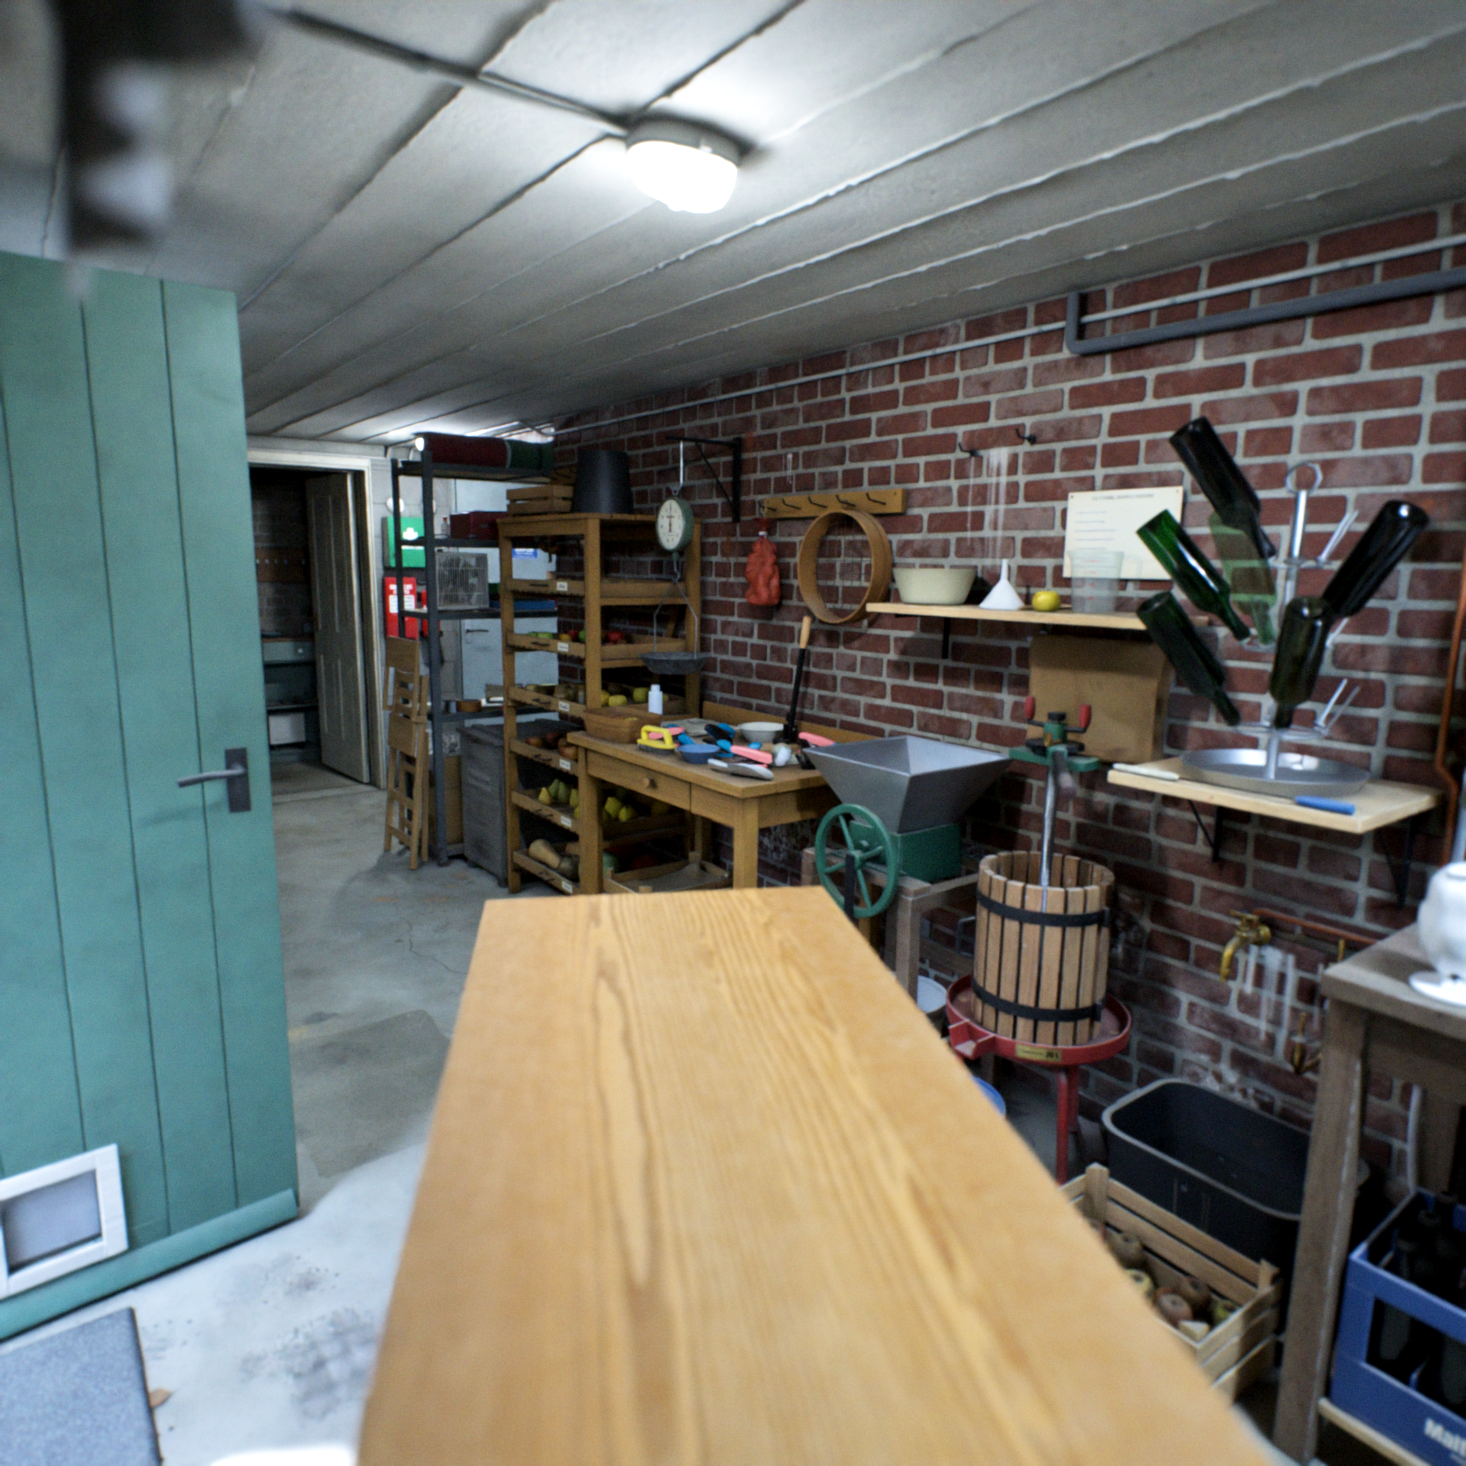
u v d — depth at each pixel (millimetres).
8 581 1702
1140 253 2138
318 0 1213
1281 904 2169
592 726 3403
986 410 2674
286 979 3439
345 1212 2219
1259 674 2157
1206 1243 1898
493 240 2114
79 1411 1687
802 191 1812
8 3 1233
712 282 2409
